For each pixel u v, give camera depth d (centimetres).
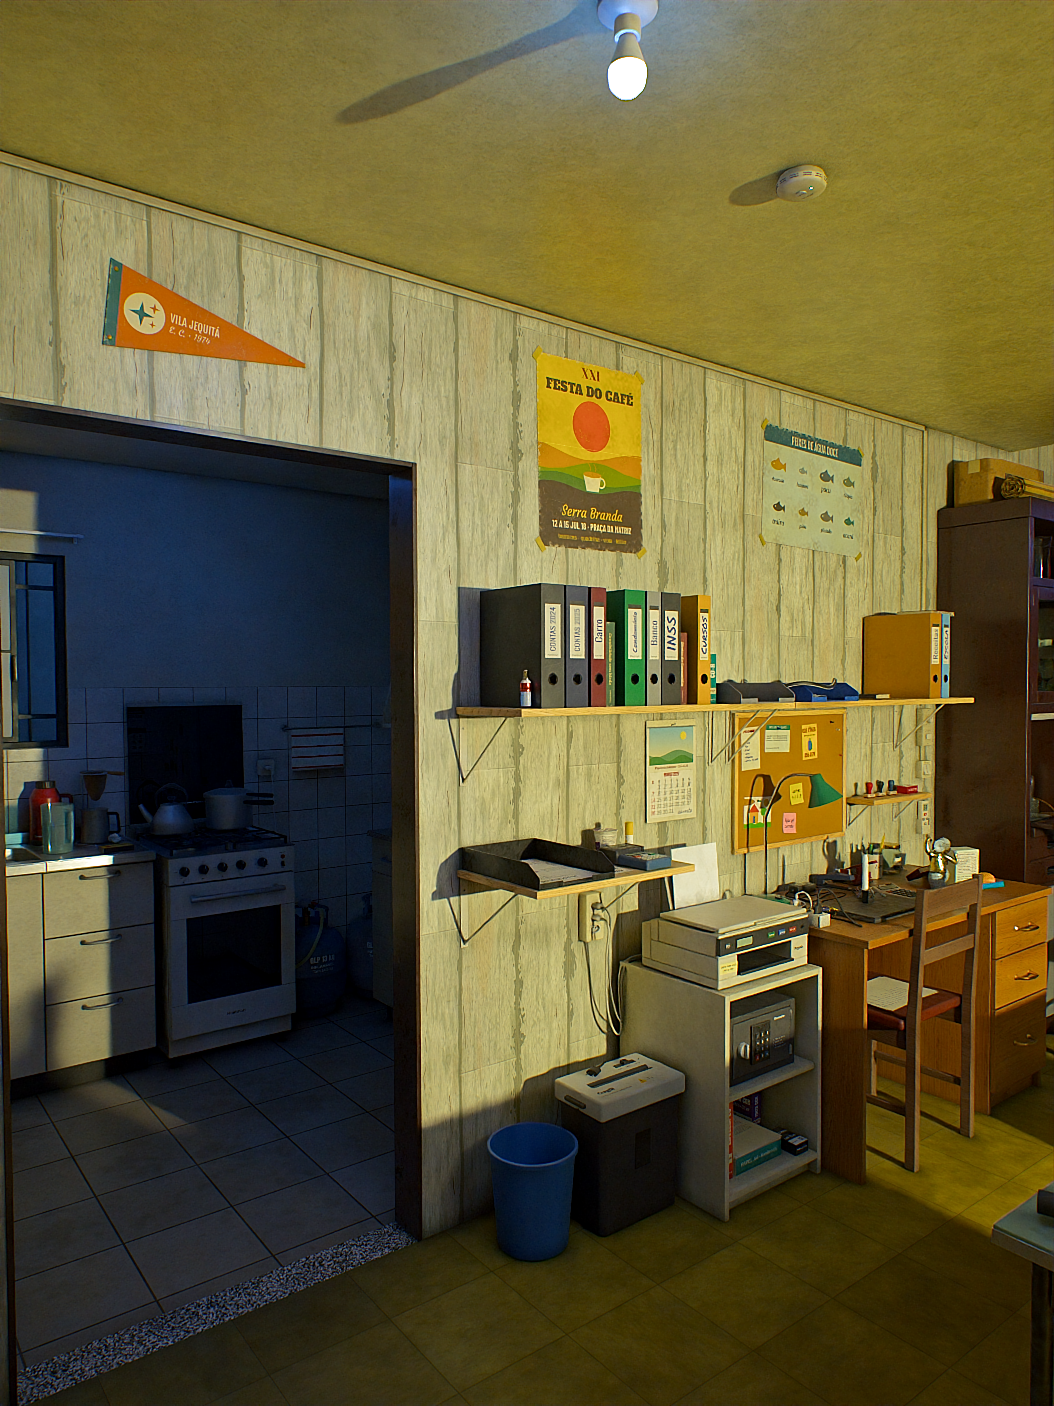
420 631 254.4
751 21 154.7
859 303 270.5
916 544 400.7
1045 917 351.3
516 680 251.4
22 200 194.6
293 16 153.1
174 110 178.1
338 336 237.9
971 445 426.1
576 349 285.0
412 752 254.6
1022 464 455.4
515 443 272.1
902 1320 225.8
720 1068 267.0
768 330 291.1
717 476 324.3
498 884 247.7
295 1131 322.1
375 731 485.5
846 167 198.8
